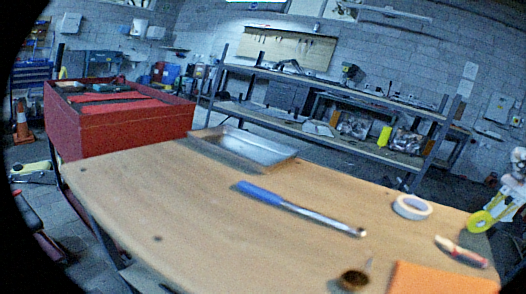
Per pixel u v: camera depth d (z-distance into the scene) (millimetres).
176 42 5155
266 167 614
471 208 842
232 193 507
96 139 553
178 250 299
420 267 333
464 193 2567
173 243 310
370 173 2710
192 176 534
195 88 4697
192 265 276
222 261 302
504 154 2877
